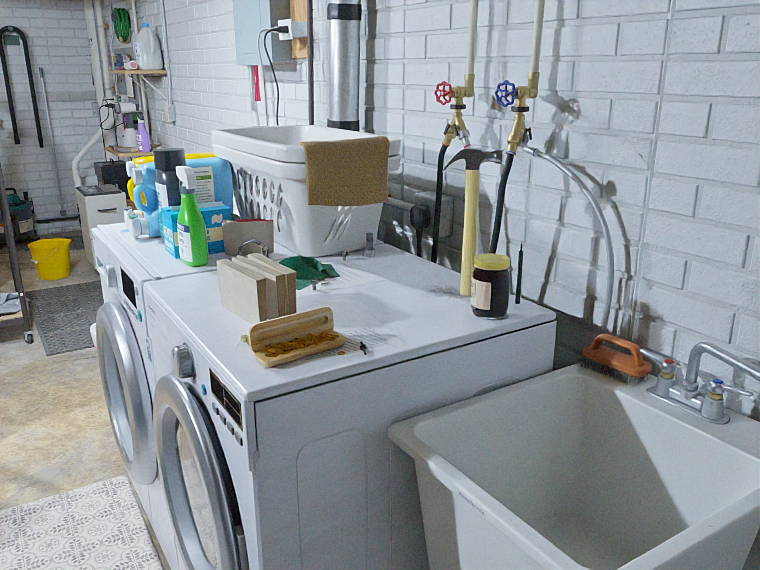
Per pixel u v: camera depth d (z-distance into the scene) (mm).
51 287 4647
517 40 1609
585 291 1561
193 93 3844
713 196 1251
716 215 1252
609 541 1386
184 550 1560
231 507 1250
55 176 6023
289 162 1667
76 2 5743
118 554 2086
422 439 1227
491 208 1802
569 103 1507
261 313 1292
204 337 1270
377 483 1258
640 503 1315
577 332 1605
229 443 1192
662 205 1347
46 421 2891
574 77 1488
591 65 1437
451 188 1930
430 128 1967
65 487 2437
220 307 1428
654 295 1400
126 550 2103
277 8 2546
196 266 1716
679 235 1326
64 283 4733
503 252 1784
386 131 2173
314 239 1766
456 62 1819
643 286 1420
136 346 1815
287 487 1145
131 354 1796
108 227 2141
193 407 1292
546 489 1445
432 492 1168
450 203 1921
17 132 5707
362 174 1702
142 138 4262
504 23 1637
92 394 3129
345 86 2149
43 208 6042
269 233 1824
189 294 1510
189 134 4048
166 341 1473
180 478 1661
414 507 1330
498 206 1545
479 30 1724
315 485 1177
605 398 1368
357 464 1217
